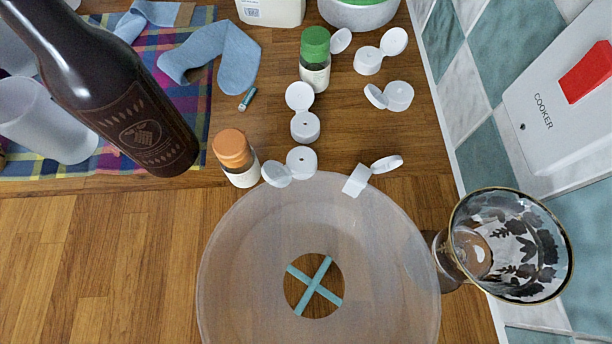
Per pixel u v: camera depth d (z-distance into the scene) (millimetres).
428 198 371
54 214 387
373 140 406
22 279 356
